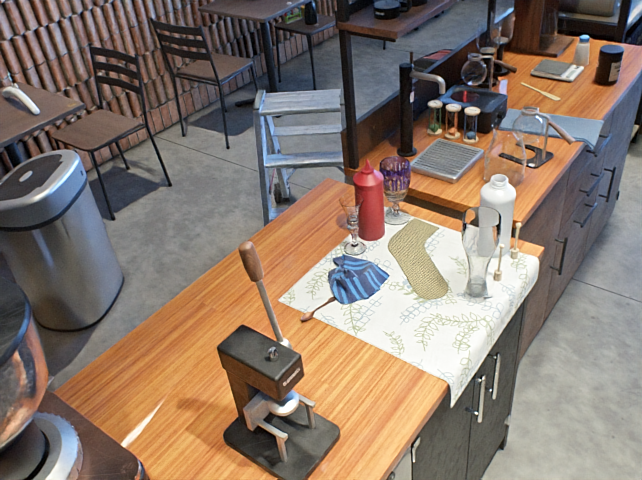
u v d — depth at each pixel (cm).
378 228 168.4
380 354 137.9
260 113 276.0
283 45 511.4
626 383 234.9
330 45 545.3
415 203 190.6
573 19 272.5
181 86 440.4
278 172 329.7
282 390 105.0
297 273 162.4
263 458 117.0
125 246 330.9
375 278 155.9
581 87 231.8
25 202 239.9
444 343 138.9
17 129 284.7
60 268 260.7
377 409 126.2
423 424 125.2
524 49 261.4
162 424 127.6
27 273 261.3
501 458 214.2
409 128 196.7
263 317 150.3
